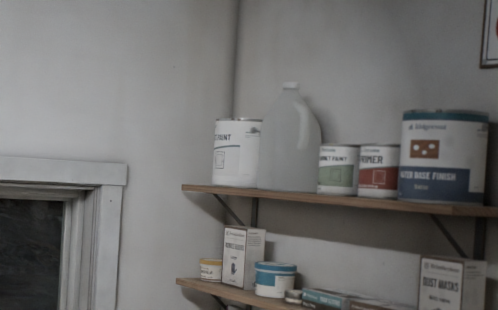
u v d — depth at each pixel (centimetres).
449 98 195.1
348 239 222.3
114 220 253.6
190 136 265.4
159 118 260.6
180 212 265.0
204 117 267.2
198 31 265.0
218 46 268.3
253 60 262.6
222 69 269.2
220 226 271.4
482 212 171.8
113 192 253.1
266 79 256.4
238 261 242.9
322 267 230.7
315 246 233.6
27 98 242.5
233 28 270.3
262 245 241.6
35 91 243.5
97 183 250.4
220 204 271.0
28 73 242.3
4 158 238.2
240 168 239.4
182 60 263.1
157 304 263.0
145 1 256.9
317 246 232.9
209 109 267.9
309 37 239.6
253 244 240.4
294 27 245.7
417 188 178.2
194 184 266.7
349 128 223.8
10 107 240.5
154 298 262.5
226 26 269.2
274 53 253.5
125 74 255.1
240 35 269.3
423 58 202.5
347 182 206.1
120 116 255.0
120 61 254.3
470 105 189.9
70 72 247.7
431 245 197.9
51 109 245.7
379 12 215.9
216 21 267.6
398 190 184.8
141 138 258.3
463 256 183.9
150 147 259.7
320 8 236.0
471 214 170.6
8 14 239.2
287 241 244.3
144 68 257.7
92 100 251.0
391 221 209.3
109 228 253.0
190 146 265.5
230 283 246.1
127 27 254.8
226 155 241.4
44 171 243.3
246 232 239.9
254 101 261.3
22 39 241.2
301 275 238.3
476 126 175.2
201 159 267.4
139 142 258.0
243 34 267.9
